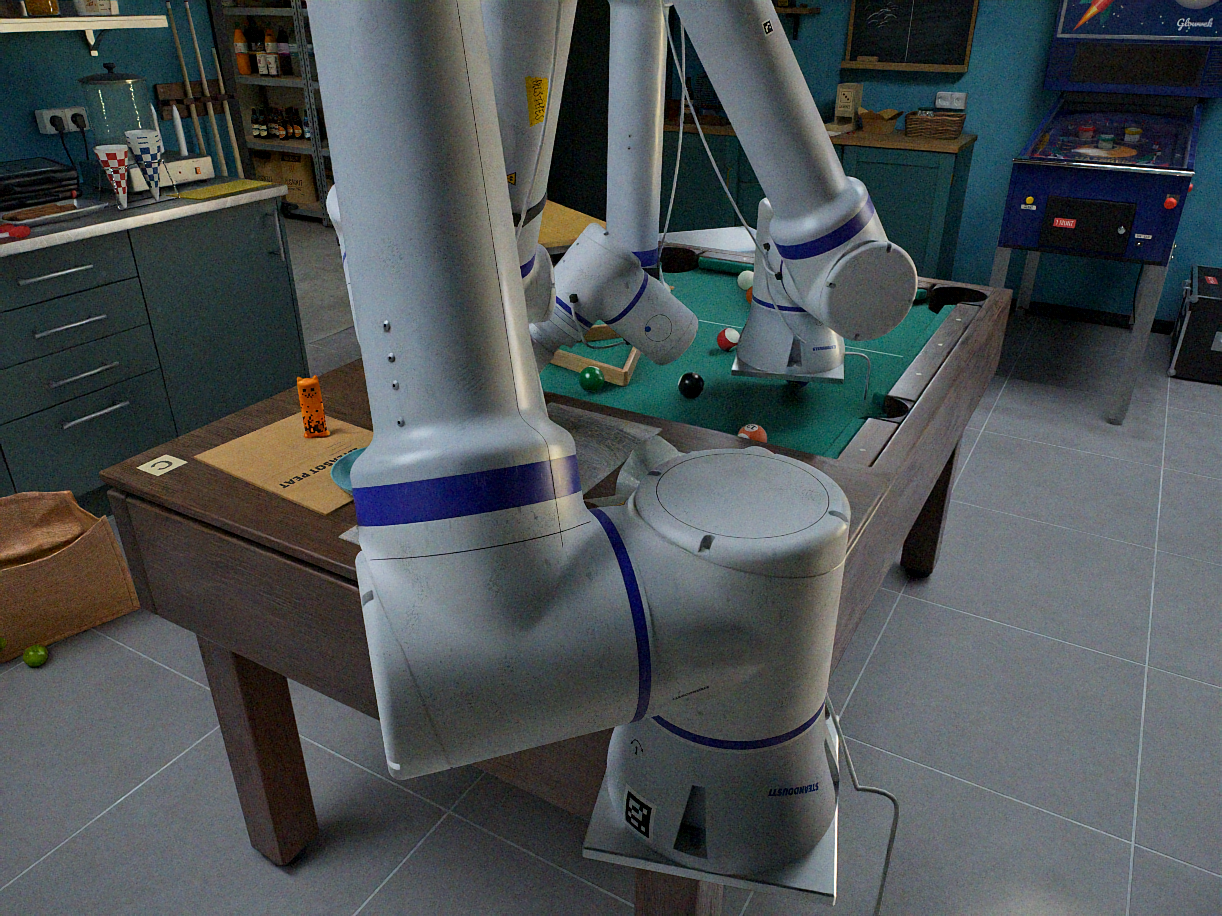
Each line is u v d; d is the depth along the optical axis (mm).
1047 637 2318
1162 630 2344
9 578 2050
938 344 1889
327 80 592
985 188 4523
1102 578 2551
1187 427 3440
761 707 655
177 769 1920
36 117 2850
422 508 564
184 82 3224
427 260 576
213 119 3337
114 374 2661
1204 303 3707
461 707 563
